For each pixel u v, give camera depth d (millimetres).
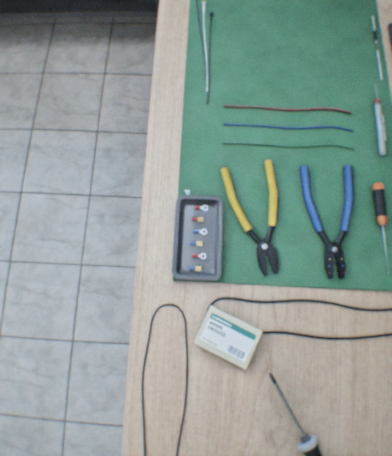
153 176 613
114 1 1494
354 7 692
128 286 1463
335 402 532
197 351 549
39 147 1601
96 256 1490
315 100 642
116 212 1533
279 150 620
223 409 531
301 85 649
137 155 1592
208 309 559
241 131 628
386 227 589
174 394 535
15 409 1356
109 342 1416
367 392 535
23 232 1514
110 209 1536
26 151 1597
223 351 526
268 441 520
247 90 646
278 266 575
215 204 591
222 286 571
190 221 588
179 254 573
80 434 1337
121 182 1563
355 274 572
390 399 532
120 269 1478
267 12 686
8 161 1586
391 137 626
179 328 557
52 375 1386
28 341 1414
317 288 570
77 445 1328
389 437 519
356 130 629
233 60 660
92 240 1506
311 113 636
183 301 566
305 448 490
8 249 1497
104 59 1703
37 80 1679
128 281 1467
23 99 1657
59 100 1654
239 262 576
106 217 1528
